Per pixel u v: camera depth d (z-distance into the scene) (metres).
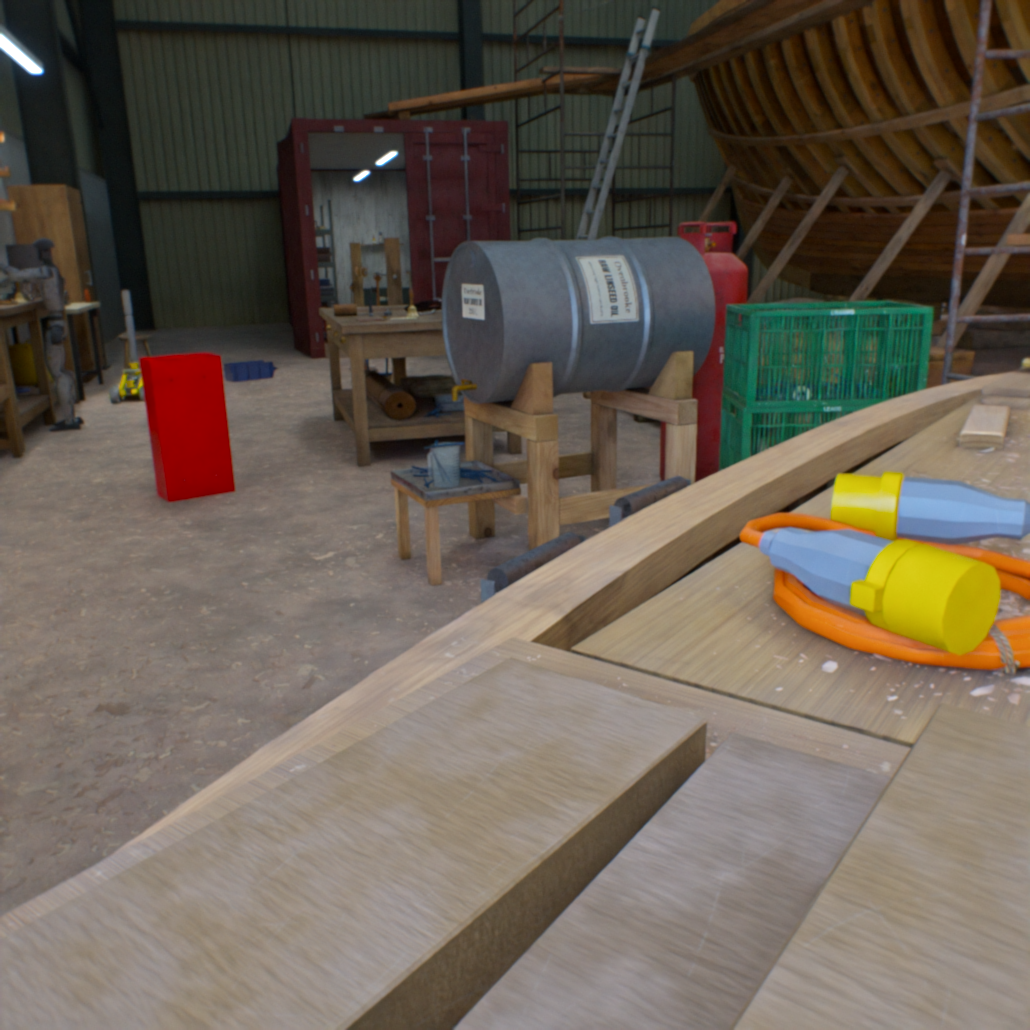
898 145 8.795
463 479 3.531
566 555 0.767
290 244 11.215
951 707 0.338
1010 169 7.991
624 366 3.462
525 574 1.705
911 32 7.577
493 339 3.271
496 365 3.279
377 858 0.315
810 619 0.565
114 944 0.278
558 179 11.919
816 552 0.546
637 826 0.366
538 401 3.265
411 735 0.395
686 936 0.277
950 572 0.480
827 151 10.158
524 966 0.267
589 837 0.337
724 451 3.557
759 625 0.587
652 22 9.493
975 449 1.062
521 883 0.305
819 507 0.845
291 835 0.329
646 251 3.467
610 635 0.577
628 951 0.271
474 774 0.364
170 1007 0.255
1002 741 0.315
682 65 9.830
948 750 0.310
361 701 0.525
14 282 6.626
